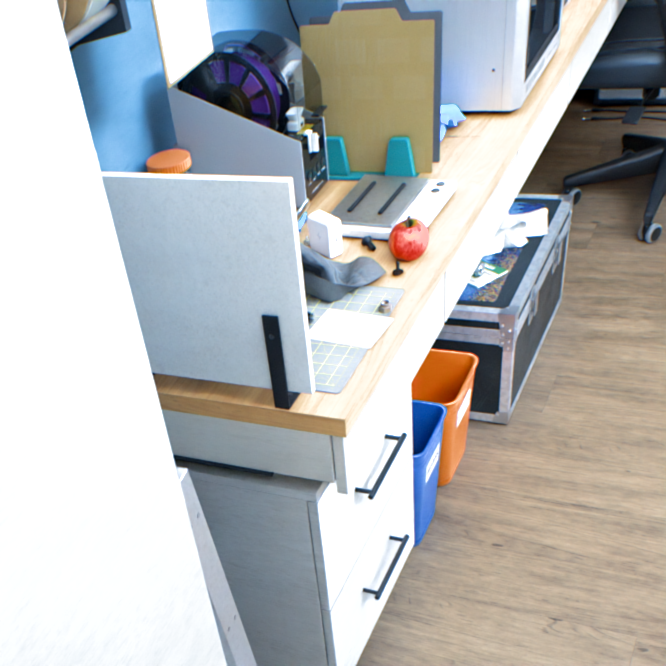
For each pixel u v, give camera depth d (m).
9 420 0.810
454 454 2.282
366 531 1.769
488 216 1.793
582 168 3.382
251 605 1.773
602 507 2.182
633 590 1.995
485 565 2.120
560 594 2.023
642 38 2.705
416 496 2.060
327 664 1.804
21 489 0.846
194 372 1.370
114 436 0.963
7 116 0.726
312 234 1.626
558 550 2.112
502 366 2.324
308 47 1.712
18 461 0.833
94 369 0.905
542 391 2.523
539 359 2.626
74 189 0.818
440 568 2.137
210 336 1.306
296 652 1.819
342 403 1.322
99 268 0.876
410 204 1.663
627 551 2.075
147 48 1.750
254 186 1.107
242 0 2.012
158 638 1.154
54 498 0.894
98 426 0.933
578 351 2.620
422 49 1.627
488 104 1.903
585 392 2.488
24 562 0.874
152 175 1.165
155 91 1.803
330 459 1.363
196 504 1.272
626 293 2.778
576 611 1.983
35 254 0.791
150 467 1.043
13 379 0.802
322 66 1.724
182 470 1.226
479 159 1.791
